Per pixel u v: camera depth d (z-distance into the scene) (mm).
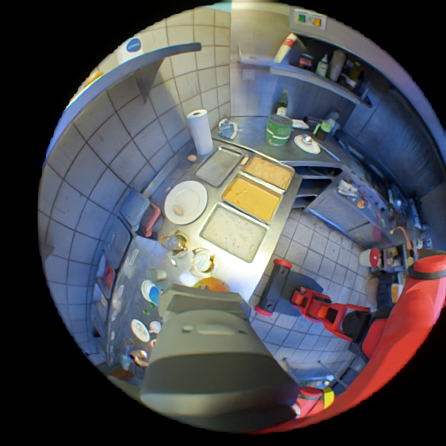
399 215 766
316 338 966
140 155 373
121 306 267
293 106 757
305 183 1206
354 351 676
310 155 700
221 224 487
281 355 888
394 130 458
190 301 103
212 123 694
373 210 956
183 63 212
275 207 527
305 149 695
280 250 1370
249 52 317
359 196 1025
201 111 443
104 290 224
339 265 1326
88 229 213
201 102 492
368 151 899
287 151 690
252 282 434
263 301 1008
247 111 792
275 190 526
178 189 536
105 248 286
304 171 869
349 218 1210
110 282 265
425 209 499
